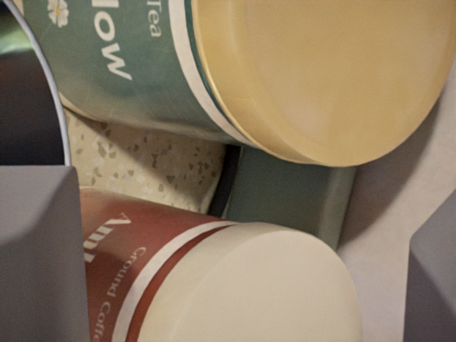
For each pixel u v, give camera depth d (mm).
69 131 440
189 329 335
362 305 457
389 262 452
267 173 486
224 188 490
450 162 442
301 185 470
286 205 474
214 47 331
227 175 491
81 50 388
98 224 391
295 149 346
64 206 105
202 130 377
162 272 353
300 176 472
